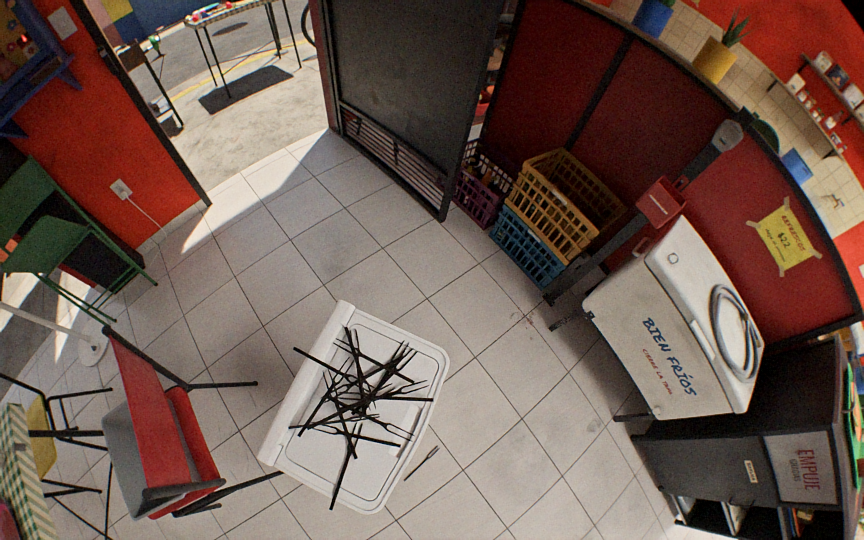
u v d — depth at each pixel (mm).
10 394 1158
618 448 1085
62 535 941
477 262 1326
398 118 1073
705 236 631
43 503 401
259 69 1987
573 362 1196
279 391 1178
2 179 431
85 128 627
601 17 410
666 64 376
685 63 291
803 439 282
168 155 1027
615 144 749
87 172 779
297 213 1414
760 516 509
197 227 1418
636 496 1017
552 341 1223
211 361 1214
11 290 1406
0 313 1350
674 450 825
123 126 751
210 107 1810
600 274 1319
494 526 1025
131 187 1013
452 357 1208
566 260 1018
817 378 287
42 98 392
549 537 999
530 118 985
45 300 1346
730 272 595
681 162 564
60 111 490
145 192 1094
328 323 635
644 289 668
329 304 1274
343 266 1323
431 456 1101
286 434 591
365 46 844
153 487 341
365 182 1466
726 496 595
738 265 552
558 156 968
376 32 743
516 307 1266
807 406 295
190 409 715
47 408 720
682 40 837
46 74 279
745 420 527
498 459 1097
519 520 1027
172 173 1123
